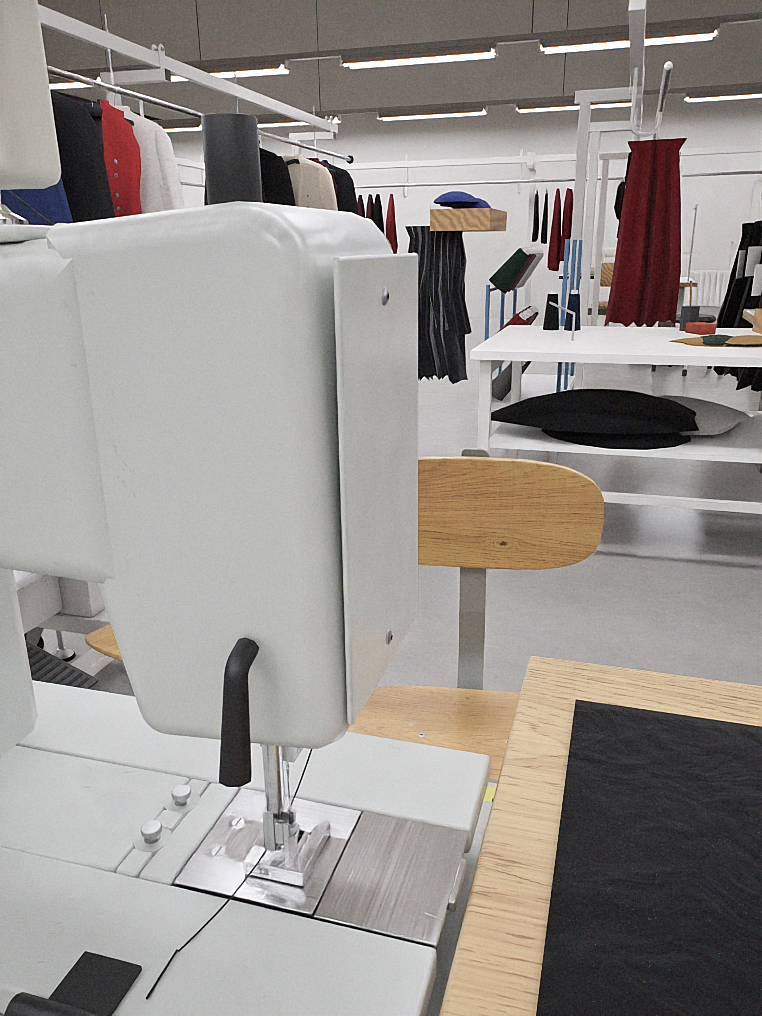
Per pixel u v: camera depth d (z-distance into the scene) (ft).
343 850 1.123
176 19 42.409
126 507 0.836
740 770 1.272
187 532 0.824
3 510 0.872
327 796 1.229
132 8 42.894
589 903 1.020
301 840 1.139
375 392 0.844
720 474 13.298
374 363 0.832
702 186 37.836
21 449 0.839
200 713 0.894
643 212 14.312
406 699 3.868
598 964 0.935
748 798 1.209
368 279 0.791
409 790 1.240
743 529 10.749
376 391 0.847
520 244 40.927
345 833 1.151
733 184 37.457
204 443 0.785
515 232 40.818
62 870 1.092
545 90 38.473
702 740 1.349
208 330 0.747
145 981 0.927
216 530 0.813
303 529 0.788
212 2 41.624
